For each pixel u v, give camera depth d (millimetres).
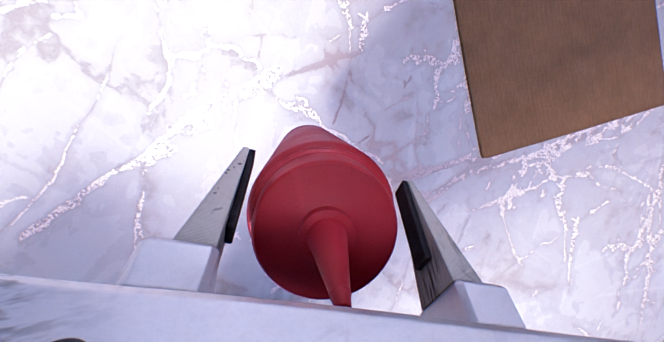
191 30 298
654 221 447
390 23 341
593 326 437
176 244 59
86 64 282
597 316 437
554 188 406
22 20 270
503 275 399
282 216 87
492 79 370
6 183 276
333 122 335
